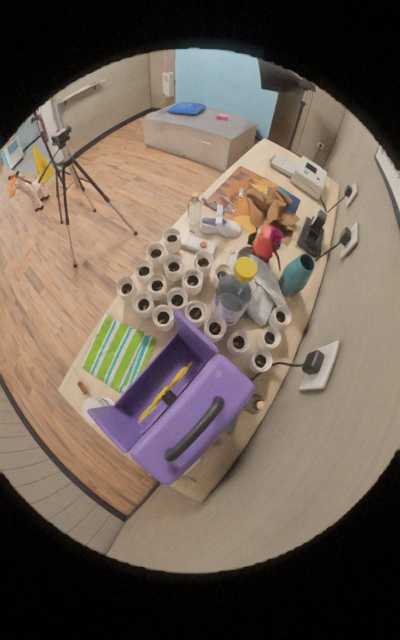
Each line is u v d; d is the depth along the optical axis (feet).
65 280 4.871
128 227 5.356
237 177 2.221
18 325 4.453
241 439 1.411
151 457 0.847
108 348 1.589
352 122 1.851
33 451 2.846
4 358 4.124
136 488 3.435
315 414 0.857
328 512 0.290
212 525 0.833
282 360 1.600
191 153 5.935
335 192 2.332
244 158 2.382
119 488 3.398
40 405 3.865
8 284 4.838
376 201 0.956
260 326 1.682
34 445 3.077
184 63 3.770
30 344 4.319
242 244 1.912
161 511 1.839
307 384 1.071
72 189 5.999
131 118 7.581
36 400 3.891
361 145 1.382
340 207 2.078
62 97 3.159
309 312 1.727
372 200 1.043
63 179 3.057
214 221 1.939
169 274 1.608
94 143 7.013
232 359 1.601
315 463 0.595
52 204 5.812
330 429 0.660
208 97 5.374
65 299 4.713
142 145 6.763
